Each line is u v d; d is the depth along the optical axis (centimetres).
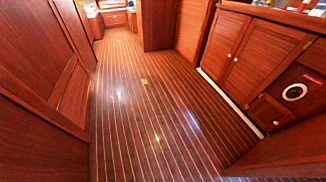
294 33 46.0
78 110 72.3
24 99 32.1
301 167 23.1
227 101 108.5
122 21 303.5
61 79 58.9
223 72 105.5
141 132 83.3
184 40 153.5
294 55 48.4
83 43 111.4
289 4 63.7
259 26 61.7
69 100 63.8
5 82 26.7
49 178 32.5
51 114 43.9
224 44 95.2
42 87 42.8
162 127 87.4
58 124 46.2
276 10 49.5
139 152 71.5
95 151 69.0
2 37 28.0
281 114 60.6
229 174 54.4
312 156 22.5
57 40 61.7
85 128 73.3
